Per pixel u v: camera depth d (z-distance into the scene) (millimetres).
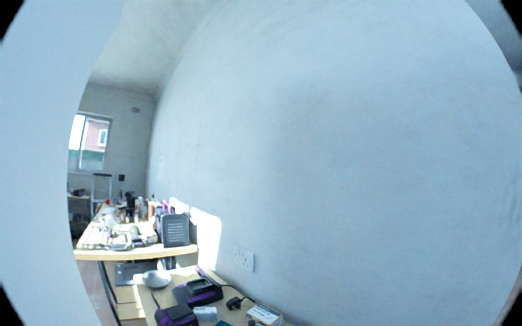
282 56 544
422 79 227
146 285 461
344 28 366
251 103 640
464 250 125
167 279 546
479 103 118
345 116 374
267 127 564
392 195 280
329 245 367
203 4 1169
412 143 255
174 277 586
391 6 239
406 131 265
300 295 394
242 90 697
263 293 494
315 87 440
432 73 204
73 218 1554
